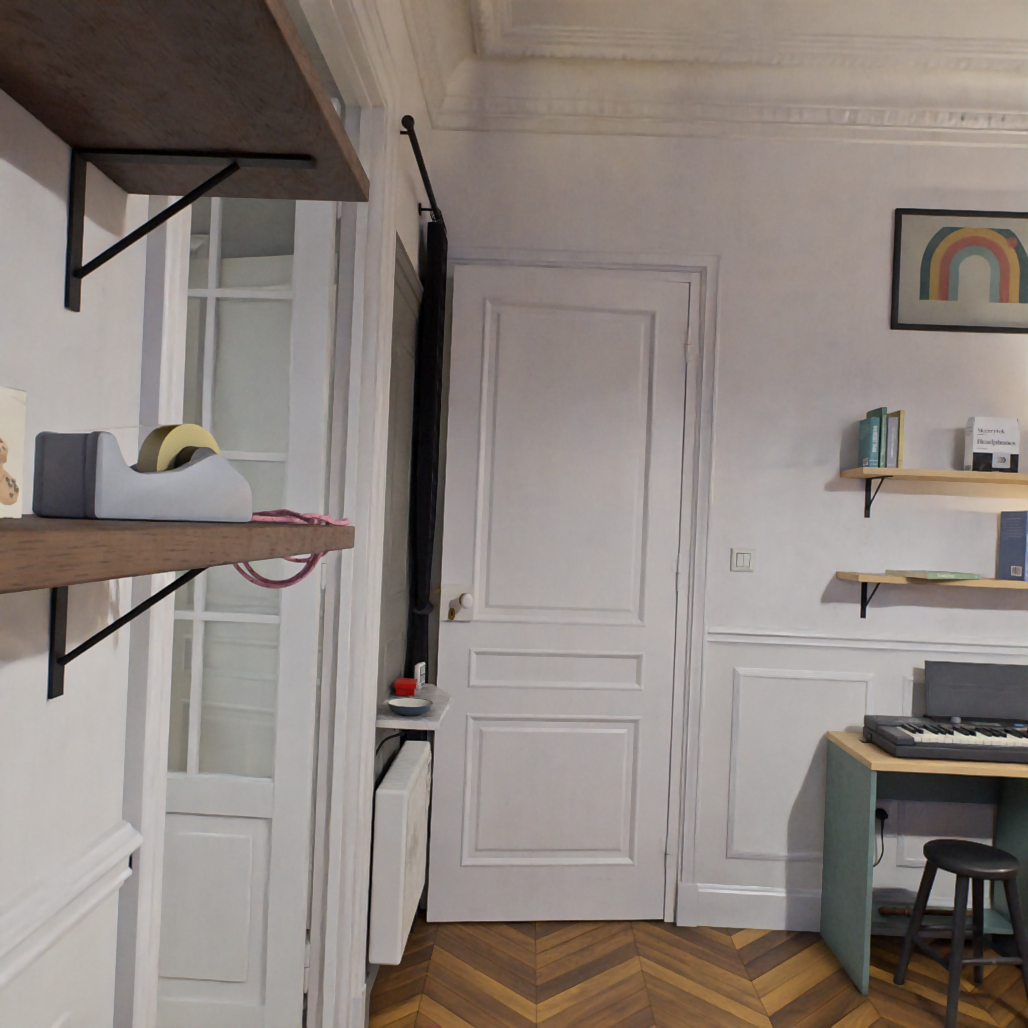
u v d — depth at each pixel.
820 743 3.099
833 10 2.710
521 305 3.059
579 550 3.082
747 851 3.098
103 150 0.771
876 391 3.106
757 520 3.113
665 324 3.113
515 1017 2.472
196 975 2.203
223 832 2.208
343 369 2.233
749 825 3.104
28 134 0.708
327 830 2.229
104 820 0.886
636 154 3.128
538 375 3.064
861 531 3.105
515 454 3.055
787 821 3.101
